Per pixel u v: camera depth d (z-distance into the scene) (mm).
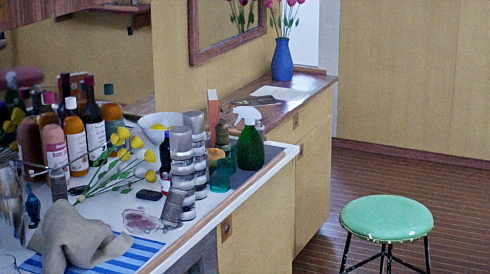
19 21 1438
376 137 4782
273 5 3473
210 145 2331
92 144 2127
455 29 4368
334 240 3626
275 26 3299
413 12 4431
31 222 1761
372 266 3383
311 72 3516
